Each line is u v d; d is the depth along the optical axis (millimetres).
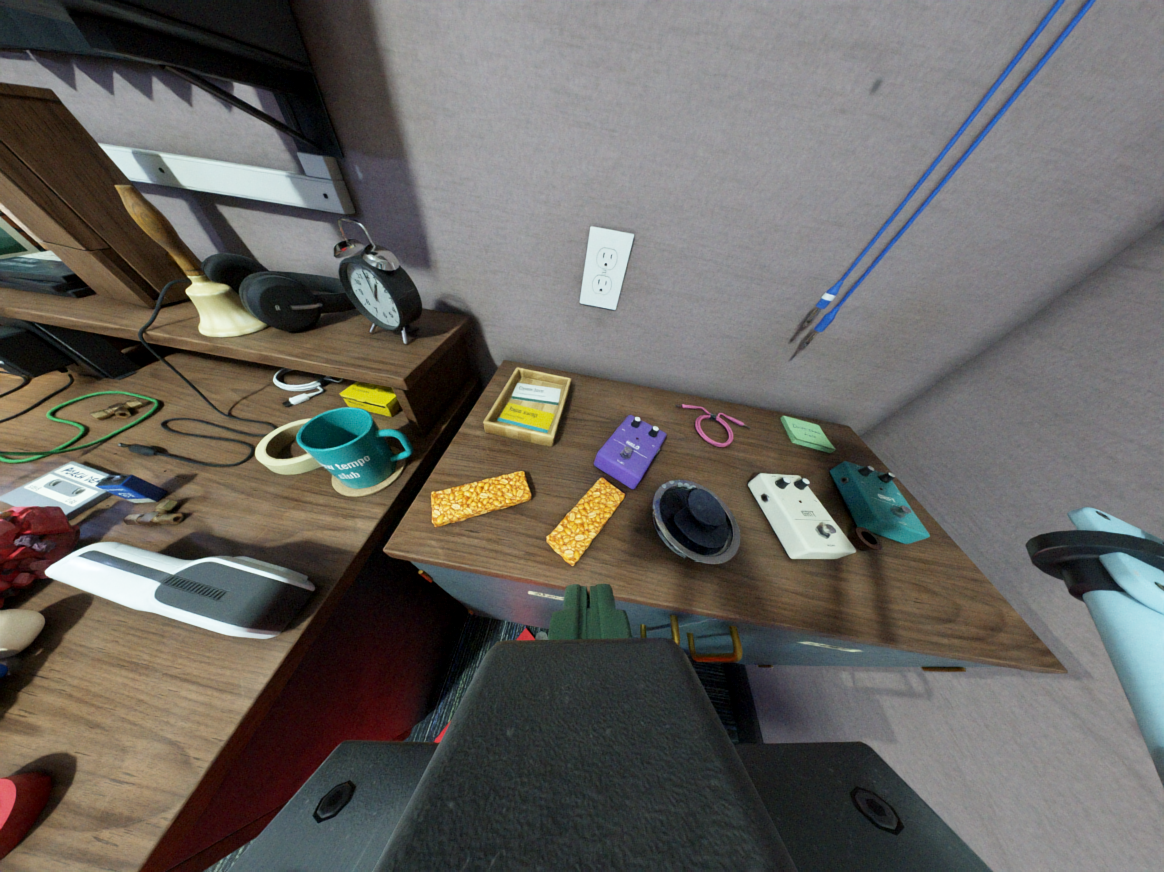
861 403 527
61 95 346
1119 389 298
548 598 359
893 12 225
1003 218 308
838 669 541
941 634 278
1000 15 216
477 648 810
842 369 481
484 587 366
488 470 355
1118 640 97
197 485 347
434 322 460
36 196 287
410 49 284
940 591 314
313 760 318
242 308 361
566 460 385
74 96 345
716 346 485
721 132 296
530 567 276
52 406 403
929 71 244
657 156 318
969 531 400
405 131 333
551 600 367
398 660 487
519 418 425
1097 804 262
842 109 270
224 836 226
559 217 378
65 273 366
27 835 166
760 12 237
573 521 304
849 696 513
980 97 249
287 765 281
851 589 302
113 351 451
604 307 458
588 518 309
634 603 305
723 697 799
